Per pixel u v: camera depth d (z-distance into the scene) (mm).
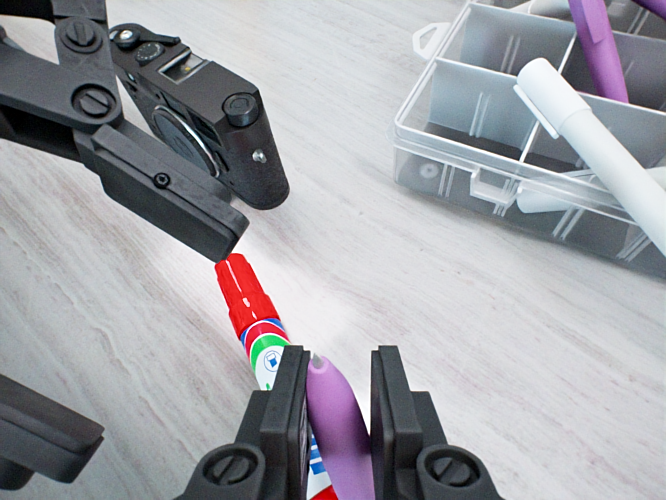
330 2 394
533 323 227
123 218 293
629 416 201
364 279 251
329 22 379
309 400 99
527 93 225
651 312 224
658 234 175
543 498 189
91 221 295
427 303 239
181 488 206
